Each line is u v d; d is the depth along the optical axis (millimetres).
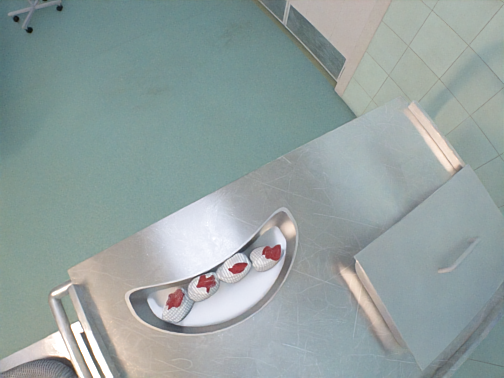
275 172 441
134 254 386
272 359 346
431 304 328
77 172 1392
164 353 341
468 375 533
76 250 1251
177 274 380
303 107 1601
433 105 1071
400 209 430
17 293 1148
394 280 338
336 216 421
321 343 356
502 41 673
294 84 1659
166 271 381
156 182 1396
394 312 324
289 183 436
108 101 1558
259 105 1588
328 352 351
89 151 1438
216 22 1834
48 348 571
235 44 1758
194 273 382
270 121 1553
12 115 1504
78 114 1519
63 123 1494
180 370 334
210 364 340
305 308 372
